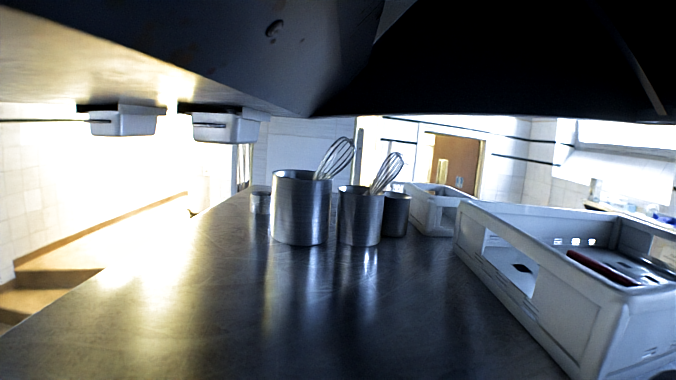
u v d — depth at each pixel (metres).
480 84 0.662
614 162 2.208
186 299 0.226
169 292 0.229
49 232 2.039
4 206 1.502
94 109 0.417
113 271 0.237
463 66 0.653
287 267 0.321
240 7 0.131
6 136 1.480
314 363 0.183
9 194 1.553
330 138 0.801
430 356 0.200
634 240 0.410
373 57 0.643
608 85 0.671
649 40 0.622
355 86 0.652
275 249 0.365
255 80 0.232
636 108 0.686
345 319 0.239
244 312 0.226
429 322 0.244
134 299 0.206
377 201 0.406
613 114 0.686
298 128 0.792
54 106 1.992
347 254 0.379
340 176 0.819
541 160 3.134
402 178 3.413
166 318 0.195
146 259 0.277
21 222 1.692
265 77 0.244
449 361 0.194
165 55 0.115
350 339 0.213
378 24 0.399
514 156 3.429
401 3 0.435
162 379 0.140
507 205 0.424
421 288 0.306
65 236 2.262
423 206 0.506
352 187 0.460
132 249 2.584
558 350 0.184
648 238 0.379
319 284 0.293
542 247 0.226
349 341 0.211
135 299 0.206
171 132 4.361
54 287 1.820
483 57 0.651
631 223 0.418
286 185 0.373
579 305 0.176
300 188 0.372
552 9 0.632
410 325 0.238
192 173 3.453
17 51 0.067
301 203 0.375
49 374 0.107
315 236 0.393
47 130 1.943
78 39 0.071
